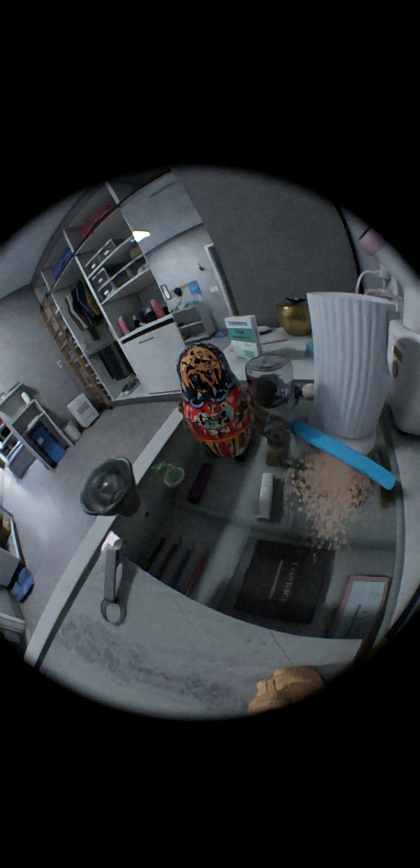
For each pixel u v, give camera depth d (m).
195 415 0.165
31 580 0.855
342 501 0.122
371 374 0.086
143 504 0.177
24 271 0.861
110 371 2.407
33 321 1.576
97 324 2.011
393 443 0.125
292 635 0.065
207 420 0.162
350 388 0.106
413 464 0.097
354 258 0.212
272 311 0.505
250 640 0.074
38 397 1.974
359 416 0.115
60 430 2.285
